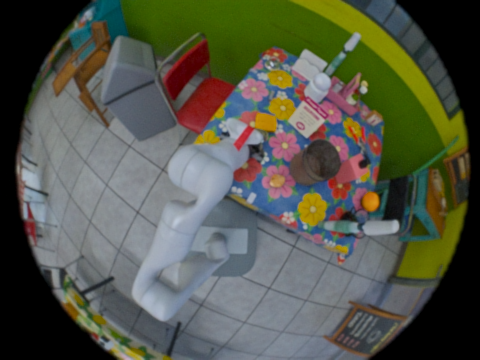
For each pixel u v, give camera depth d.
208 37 1.078
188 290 0.358
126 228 1.186
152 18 0.996
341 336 0.932
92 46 0.960
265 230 1.337
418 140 0.781
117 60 0.595
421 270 0.881
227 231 1.008
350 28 0.550
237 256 0.989
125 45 0.662
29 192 0.903
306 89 0.742
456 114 0.301
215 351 0.981
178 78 0.749
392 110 0.797
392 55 0.507
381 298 1.267
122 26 1.096
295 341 1.085
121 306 0.971
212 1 0.742
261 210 0.666
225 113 0.692
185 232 0.267
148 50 0.822
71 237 1.033
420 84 0.485
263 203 0.629
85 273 0.972
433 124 0.576
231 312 1.134
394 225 0.287
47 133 1.184
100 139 1.313
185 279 0.399
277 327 1.127
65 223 1.049
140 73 0.737
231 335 1.064
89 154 1.263
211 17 0.882
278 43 0.897
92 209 1.160
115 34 1.099
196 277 0.422
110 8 0.695
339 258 0.702
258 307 1.170
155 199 1.280
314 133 0.726
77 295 0.436
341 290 1.271
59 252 0.925
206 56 0.843
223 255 0.675
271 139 0.691
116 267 1.080
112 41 1.140
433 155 0.726
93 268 1.017
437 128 0.560
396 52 0.470
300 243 1.345
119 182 1.262
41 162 1.089
